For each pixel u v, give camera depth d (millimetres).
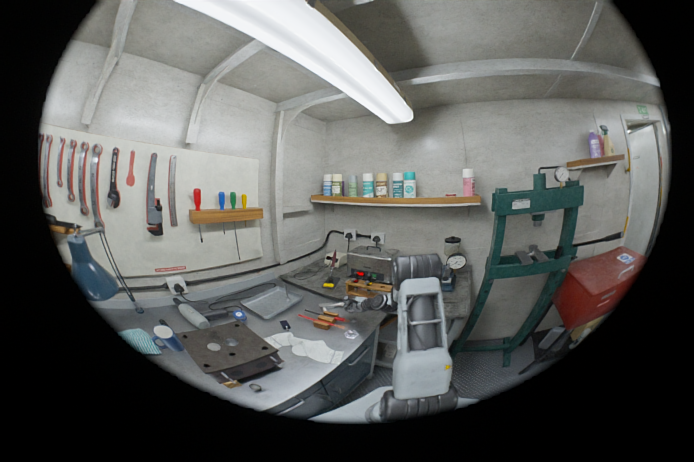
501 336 553
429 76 698
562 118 748
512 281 735
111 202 283
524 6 253
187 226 579
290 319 511
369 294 764
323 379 197
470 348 511
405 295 275
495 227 724
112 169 310
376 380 387
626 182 365
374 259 945
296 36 343
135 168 416
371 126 1376
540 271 492
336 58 446
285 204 1133
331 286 841
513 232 834
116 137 347
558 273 438
